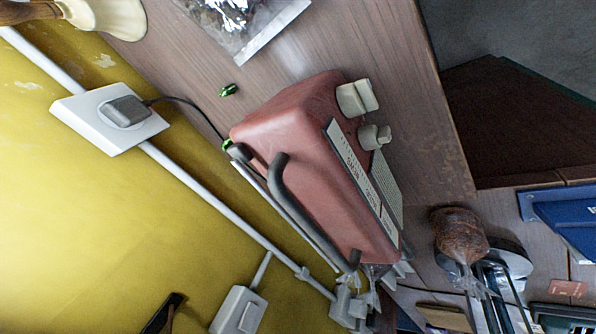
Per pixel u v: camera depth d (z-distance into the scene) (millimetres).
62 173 251
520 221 410
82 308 234
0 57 239
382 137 222
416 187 349
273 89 300
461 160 295
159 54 312
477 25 886
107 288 253
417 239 535
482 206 411
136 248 285
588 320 518
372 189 229
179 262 319
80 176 262
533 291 550
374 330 592
